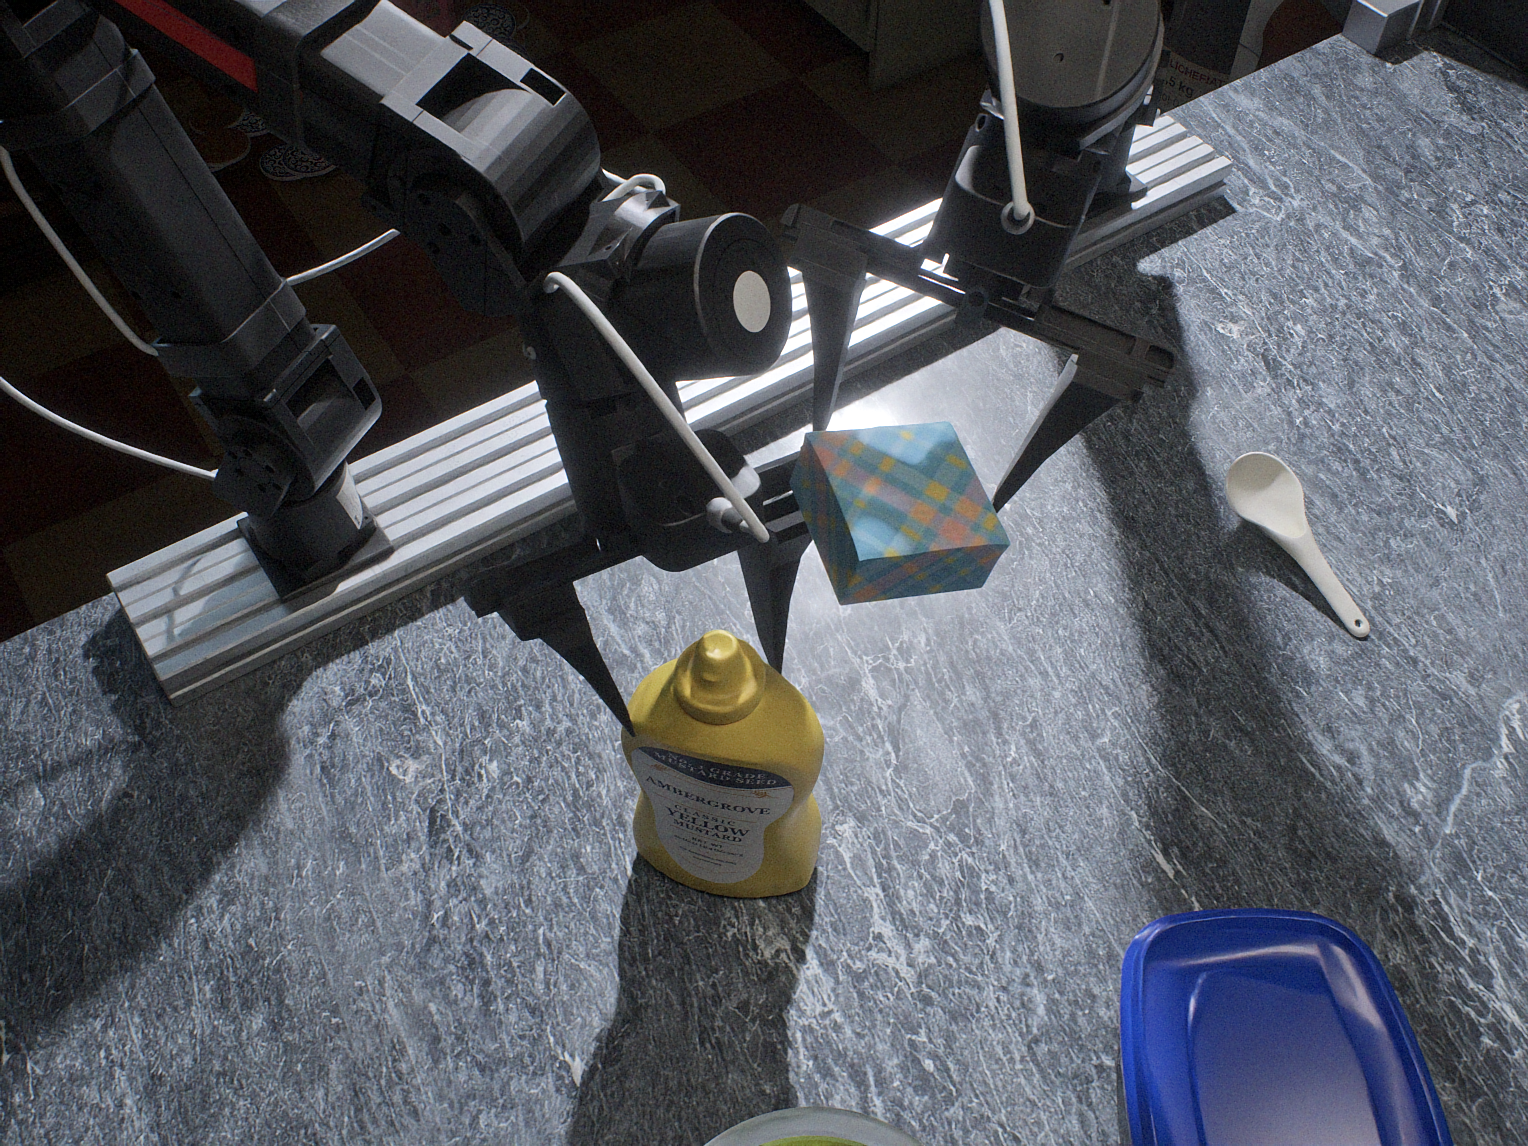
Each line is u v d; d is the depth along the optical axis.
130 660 0.868
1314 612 0.890
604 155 2.533
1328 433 0.979
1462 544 0.922
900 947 0.761
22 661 0.867
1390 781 0.820
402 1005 0.742
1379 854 0.793
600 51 2.719
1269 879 0.784
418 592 0.898
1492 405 0.995
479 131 0.554
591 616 0.888
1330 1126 0.624
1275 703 0.851
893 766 0.825
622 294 0.572
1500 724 0.843
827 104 2.621
